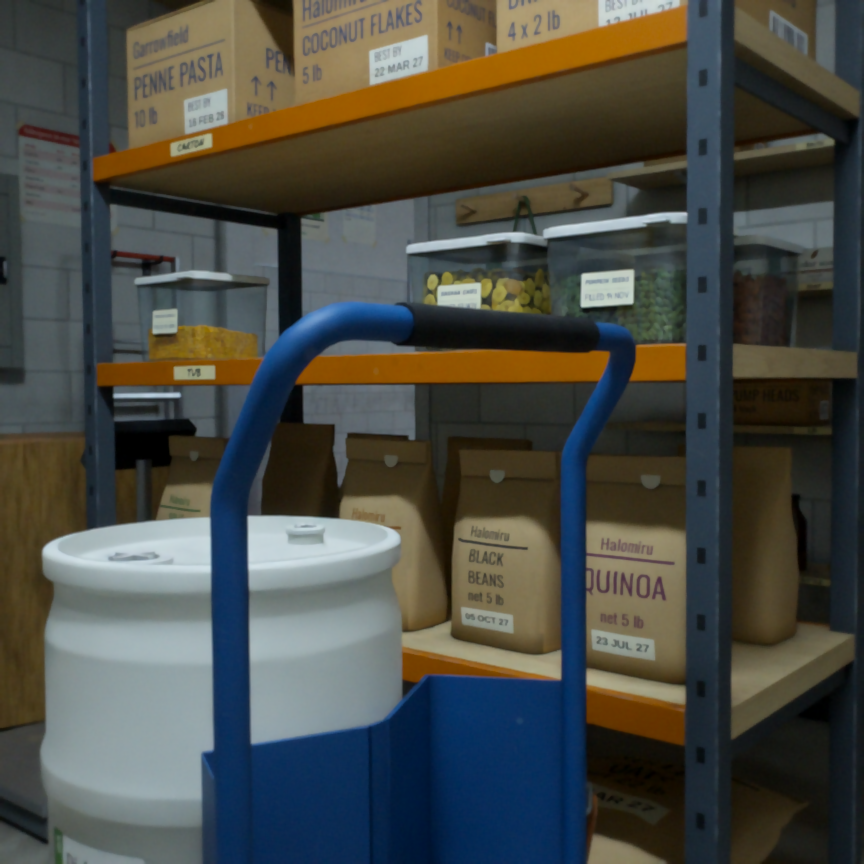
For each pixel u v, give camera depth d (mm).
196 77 1784
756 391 2823
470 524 1494
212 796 826
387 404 5470
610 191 3310
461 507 1523
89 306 1917
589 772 1514
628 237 1413
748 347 1201
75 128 4030
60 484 2853
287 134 1564
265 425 693
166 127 1840
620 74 1282
